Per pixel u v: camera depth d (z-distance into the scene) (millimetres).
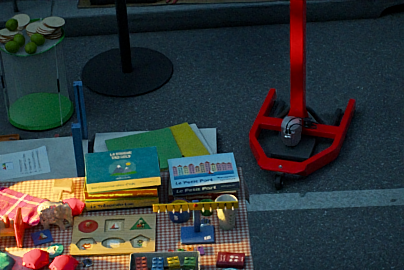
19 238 4282
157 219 4408
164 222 4393
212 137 6025
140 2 6999
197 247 4263
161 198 4509
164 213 4435
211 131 6067
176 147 5907
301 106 5900
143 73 6599
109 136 6073
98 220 4401
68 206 4339
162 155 5859
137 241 4303
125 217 4408
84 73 6627
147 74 6589
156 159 4463
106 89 6485
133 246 4282
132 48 6820
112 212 4454
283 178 5731
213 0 6992
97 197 4421
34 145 6037
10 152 5998
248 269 4164
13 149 6018
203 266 4187
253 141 5909
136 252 4249
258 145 5880
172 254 4167
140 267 4115
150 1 6994
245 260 4203
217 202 4230
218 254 4208
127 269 4193
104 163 4458
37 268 4188
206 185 4424
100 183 4366
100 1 6989
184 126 6067
